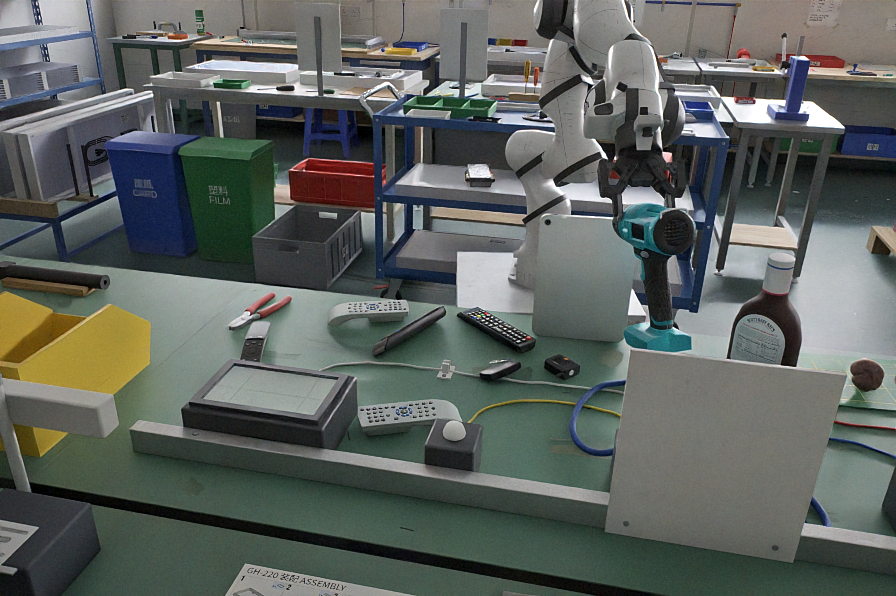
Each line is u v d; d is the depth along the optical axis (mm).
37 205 3486
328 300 1577
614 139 1282
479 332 1458
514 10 5786
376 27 6066
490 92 3883
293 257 3437
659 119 1144
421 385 1276
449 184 3111
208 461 1069
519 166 1825
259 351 1341
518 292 1887
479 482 984
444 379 1295
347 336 1432
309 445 1050
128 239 3845
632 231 1141
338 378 1144
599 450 1087
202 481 1035
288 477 1047
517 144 1815
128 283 1635
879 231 4022
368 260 3838
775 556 919
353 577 882
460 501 999
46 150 3569
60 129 3646
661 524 936
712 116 3107
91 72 6312
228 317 1495
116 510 978
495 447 1120
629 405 876
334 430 1084
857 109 5554
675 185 1207
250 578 877
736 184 3545
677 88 3995
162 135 3773
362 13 6044
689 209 2862
